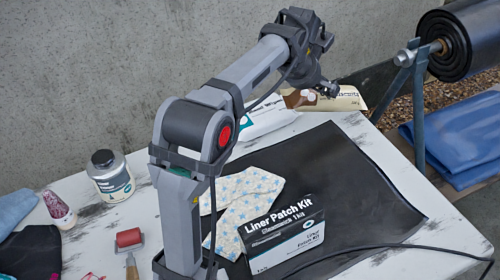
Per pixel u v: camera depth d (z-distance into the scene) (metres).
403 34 1.966
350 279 0.823
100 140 1.592
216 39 1.534
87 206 0.976
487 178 1.552
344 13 1.725
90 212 0.964
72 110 1.460
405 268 0.831
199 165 0.522
